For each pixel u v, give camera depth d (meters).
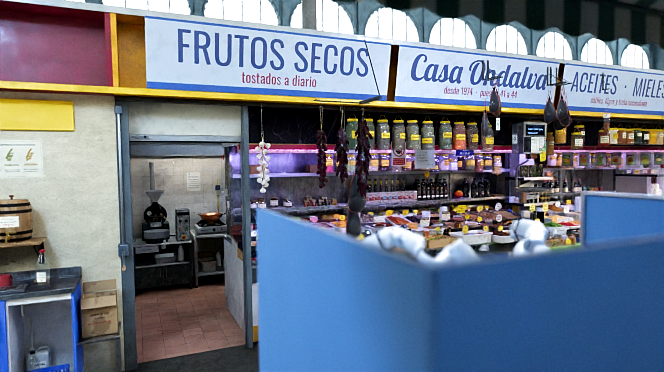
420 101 4.778
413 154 5.956
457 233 5.603
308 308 1.263
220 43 3.844
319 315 1.187
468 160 6.313
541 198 6.801
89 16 3.609
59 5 3.340
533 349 0.830
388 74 4.555
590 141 6.900
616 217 2.375
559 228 5.967
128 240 3.883
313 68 4.224
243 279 4.478
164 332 4.810
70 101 3.645
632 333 0.946
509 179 6.833
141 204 6.815
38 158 3.589
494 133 6.119
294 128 4.954
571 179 7.573
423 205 6.712
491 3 1.625
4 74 3.474
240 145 4.407
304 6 7.249
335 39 4.249
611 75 5.866
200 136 4.213
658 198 2.163
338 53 4.292
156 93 3.728
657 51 19.215
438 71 4.787
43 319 3.643
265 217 1.658
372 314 0.914
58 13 3.531
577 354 0.880
